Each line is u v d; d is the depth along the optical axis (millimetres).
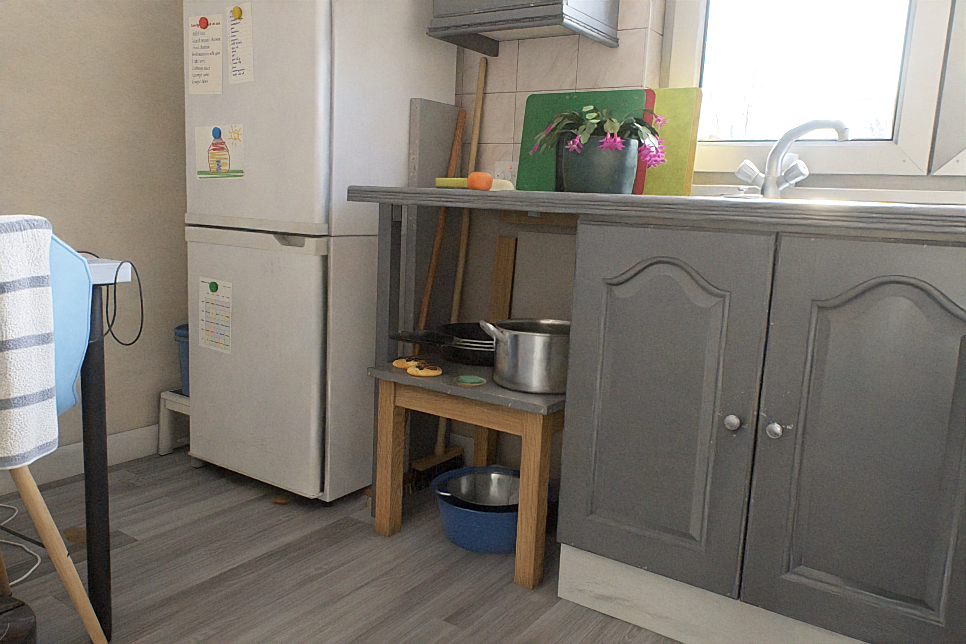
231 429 2246
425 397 1897
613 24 2095
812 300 1348
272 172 2034
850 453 1338
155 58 2395
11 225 1095
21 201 2123
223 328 2216
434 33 2071
